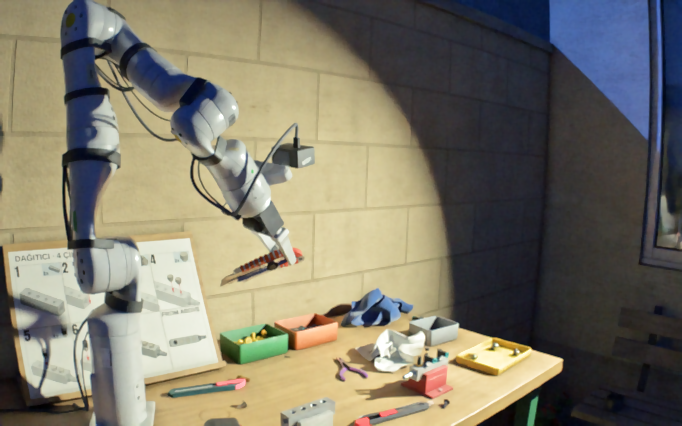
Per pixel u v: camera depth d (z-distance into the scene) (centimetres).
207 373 108.8
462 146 190.3
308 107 141.5
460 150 189.7
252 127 130.3
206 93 73.2
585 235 224.2
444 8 173.6
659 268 197.8
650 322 191.1
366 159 158.1
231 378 107.3
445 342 134.1
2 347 93.1
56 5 94.1
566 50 225.8
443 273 190.2
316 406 85.0
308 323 139.7
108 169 79.2
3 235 92.3
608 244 215.7
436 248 185.7
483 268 208.4
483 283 209.7
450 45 180.4
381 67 158.5
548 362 119.7
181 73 75.5
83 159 76.2
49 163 97.7
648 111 198.5
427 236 181.5
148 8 108.1
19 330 87.5
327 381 108.6
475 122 194.6
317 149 145.1
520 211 224.4
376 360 117.2
